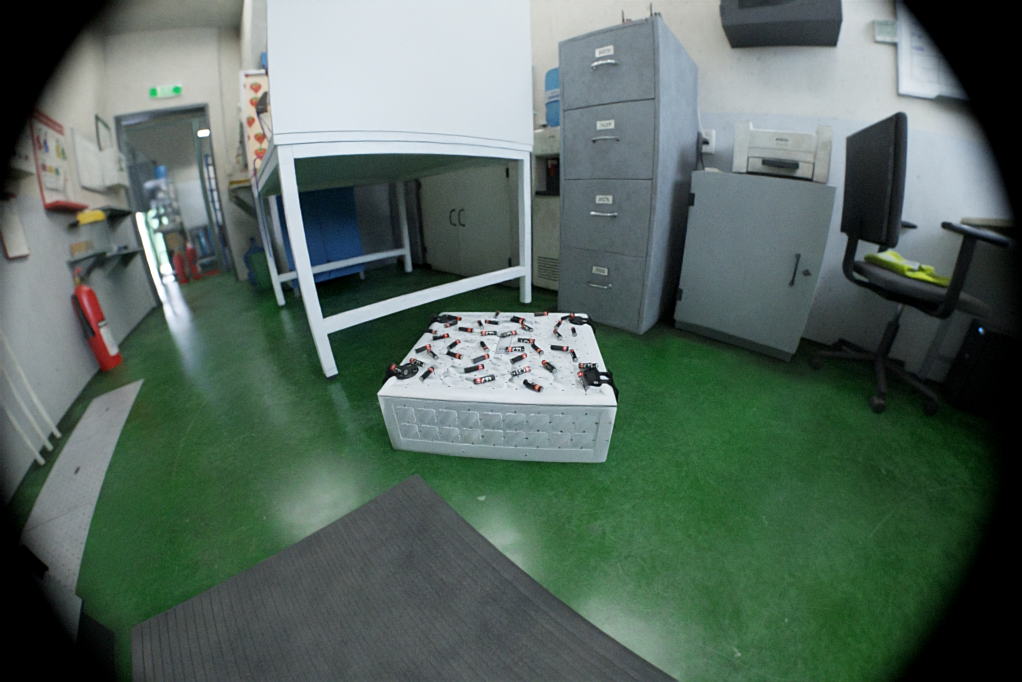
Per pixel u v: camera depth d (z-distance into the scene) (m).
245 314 1.866
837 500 0.486
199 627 0.306
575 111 1.175
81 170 1.109
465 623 0.393
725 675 0.273
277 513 0.561
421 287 2.167
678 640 0.339
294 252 0.859
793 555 0.412
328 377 1.066
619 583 0.443
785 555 0.418
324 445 0.769
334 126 0.794
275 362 1.208
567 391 0.667
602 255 1.355
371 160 1.304
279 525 0.534
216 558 0.435
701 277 1.216
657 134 0.990
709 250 1.153
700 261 1.196
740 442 0.711
